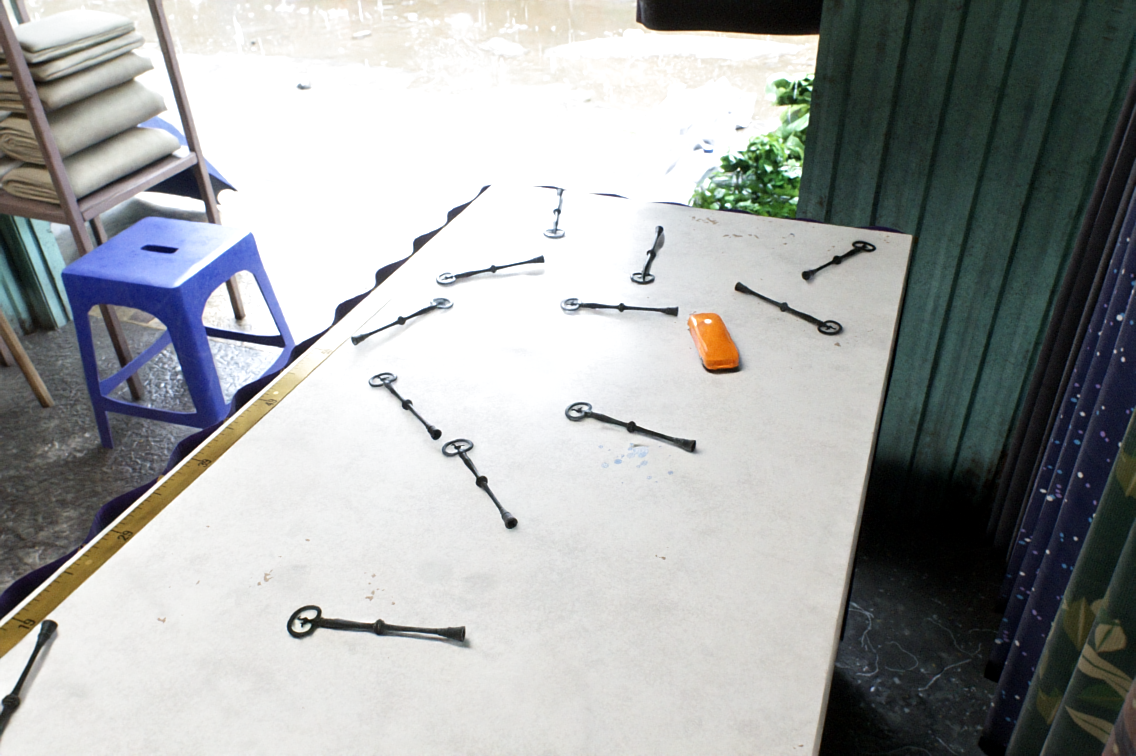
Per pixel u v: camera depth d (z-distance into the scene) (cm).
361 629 69.4
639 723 62.1
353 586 72.9
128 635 69.7
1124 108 95.2
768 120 394.2
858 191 157.9
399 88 445.1
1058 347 101.9
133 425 225.6
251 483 83.5
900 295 107.5
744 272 113.2
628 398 92.4
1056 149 143.8
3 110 204.9
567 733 61.6
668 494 80.6
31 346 257.0
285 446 87.8
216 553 76.4
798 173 240.9
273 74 467.8
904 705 154.9
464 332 103.7
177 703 64.6
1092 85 137.2
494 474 83.5
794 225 123.4
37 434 223.8
